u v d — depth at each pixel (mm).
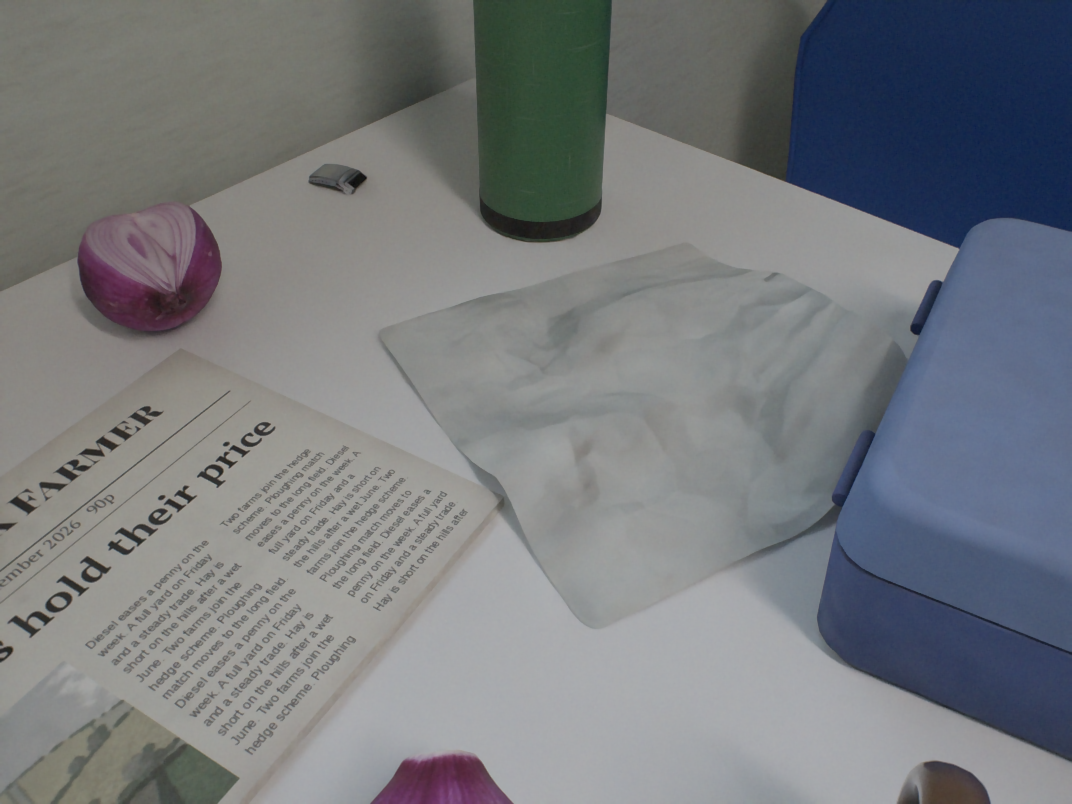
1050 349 386
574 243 608
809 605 406
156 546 420
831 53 1031
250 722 359
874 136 1051
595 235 614
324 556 417
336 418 489
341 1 685
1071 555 309
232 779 343
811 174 1091
